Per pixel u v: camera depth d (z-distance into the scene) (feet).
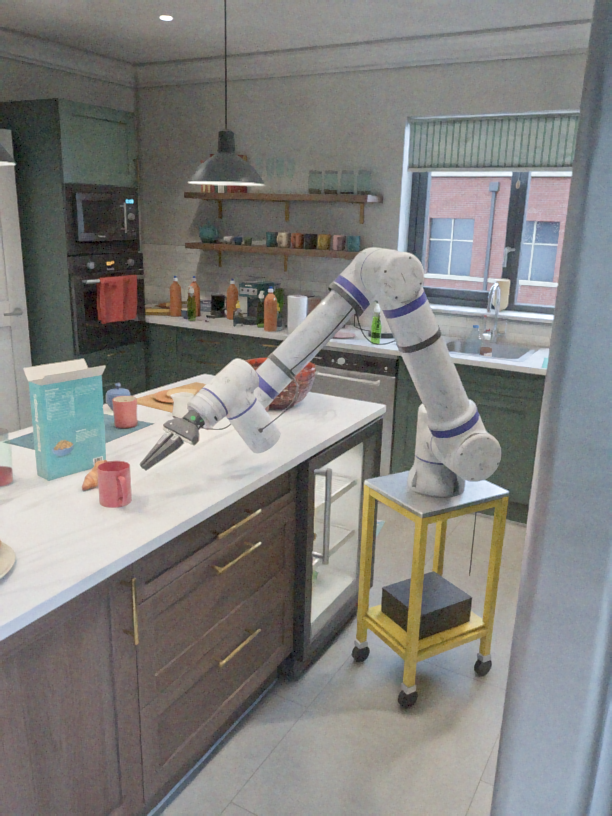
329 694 7.885
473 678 8.228
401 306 6.184
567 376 1.025
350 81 13.760
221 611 6.406
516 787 1.233
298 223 15.074
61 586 4.426
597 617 1.087
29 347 13.935
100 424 6.390
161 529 5.247
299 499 7.323
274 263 15.580
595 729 1.143
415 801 6.482
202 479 6.235
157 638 5.604
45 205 13.084
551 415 1.054
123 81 15.954
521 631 1.164
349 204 14.381
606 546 1.054
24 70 13.740
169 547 5.550
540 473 1.086
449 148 13.165
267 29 12.391
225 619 6.443
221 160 7.272
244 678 7.004
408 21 11.615
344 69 13.724
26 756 4.550
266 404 6.659
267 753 7.004
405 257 5.992
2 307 13.325
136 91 16.391
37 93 14.081
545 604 1.125
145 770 5.708
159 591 5.486
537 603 1.131
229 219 15.933
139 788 5.674
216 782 6.632
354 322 14.842
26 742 4.530
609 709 1.154
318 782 6.666
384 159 13.787
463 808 6.421
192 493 5.924
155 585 5.427
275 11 11.253
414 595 7.277
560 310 1.016
